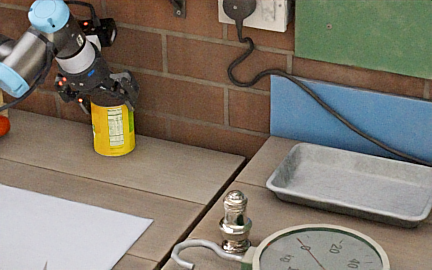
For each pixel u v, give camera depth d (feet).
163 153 6.428
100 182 6.140
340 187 5.684
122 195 6.014
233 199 5.057
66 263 5.432
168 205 5.917
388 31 5.552
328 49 5.740
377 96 5.811
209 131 6.427
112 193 6.034
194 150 6.456
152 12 6.222
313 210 5.498
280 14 5.698
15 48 5.545
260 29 5.980
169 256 5.560
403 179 5.724
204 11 6.077
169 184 6.113
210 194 6.013
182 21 6.166
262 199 5.596
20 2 6.584
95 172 6.240
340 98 5.910
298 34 5.774
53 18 5.525
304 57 5.821
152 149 6.472
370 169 5.787
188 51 6.239
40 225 5.741
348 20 5.618
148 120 6.578
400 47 5.564
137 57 6.405
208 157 6.380
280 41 5.961
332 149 5.857
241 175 5.814
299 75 6.006
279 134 6.176
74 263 5.431
